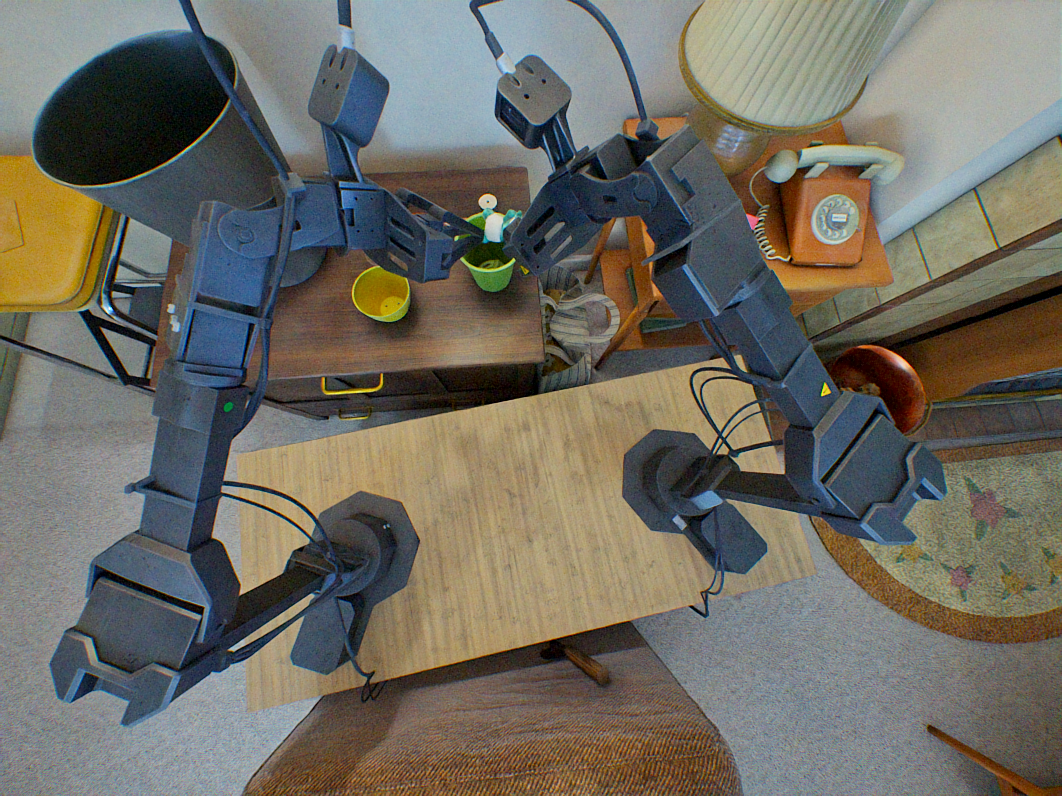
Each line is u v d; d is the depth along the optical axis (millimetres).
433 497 728
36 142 436
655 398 782
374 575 622
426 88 707
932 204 701
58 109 456
